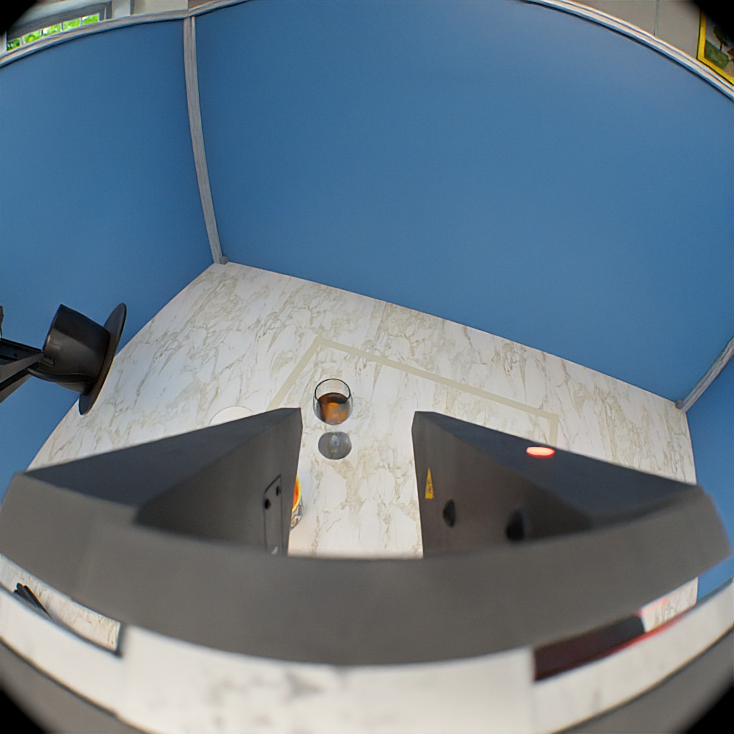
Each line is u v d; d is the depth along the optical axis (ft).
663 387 2.104
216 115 1.977
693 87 0.761
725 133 0.807
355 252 2.470
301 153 2.043
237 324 2.456
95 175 1.498
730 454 1.349
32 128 0.907
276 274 2.875
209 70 1.704
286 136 1.979
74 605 1.054
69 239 1.511
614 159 1.334
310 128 1.892
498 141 1.573
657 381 2.101
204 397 2.024
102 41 0.950
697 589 1.123
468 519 0.186
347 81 1.596
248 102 1.850
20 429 1.434
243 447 0.179
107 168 1.559
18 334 1.330
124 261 2.018
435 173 1.855
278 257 2.763
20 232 1.147
